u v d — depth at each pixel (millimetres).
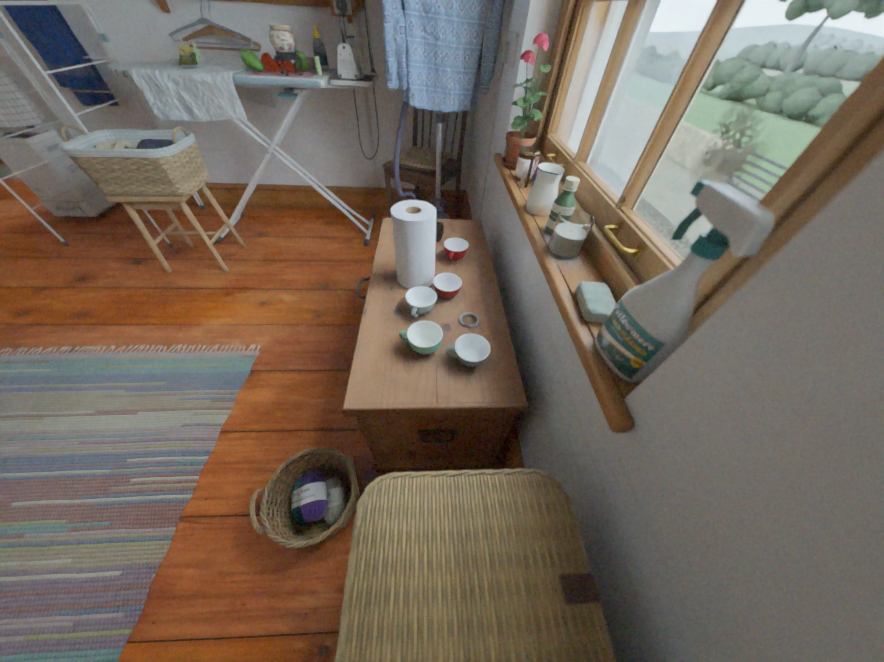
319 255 1875
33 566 806
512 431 993
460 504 432
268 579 822
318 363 1320
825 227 217
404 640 332
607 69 662
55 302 1490
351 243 1985
